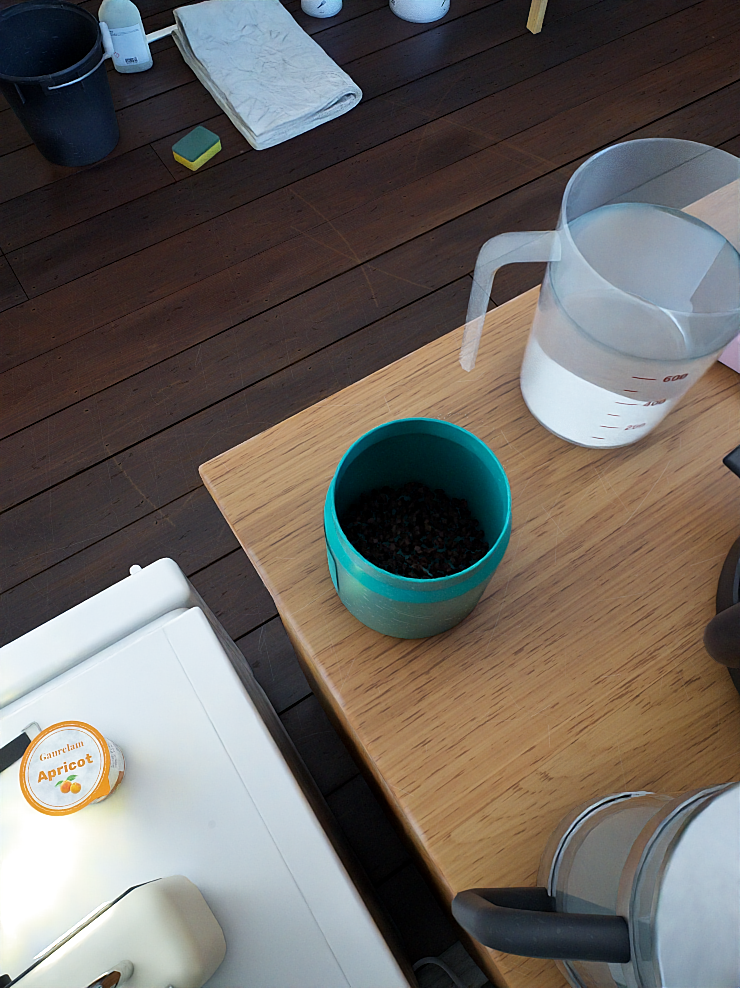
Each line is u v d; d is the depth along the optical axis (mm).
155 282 1474
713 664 385
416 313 1450
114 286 1468
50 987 442
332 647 386
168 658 650
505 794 357
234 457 433
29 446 1312
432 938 999
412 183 1600
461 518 402
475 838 349
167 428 1337
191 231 1532
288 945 559
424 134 1665
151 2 1855
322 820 656
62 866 579
